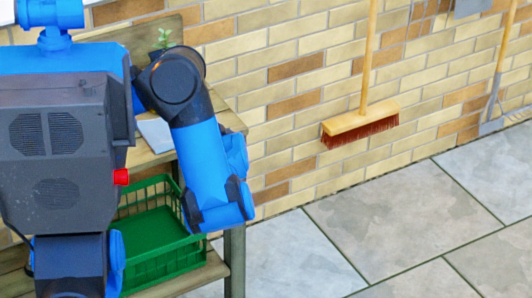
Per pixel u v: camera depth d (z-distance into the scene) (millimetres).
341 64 3098
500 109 3728
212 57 2790
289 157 3233
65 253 1699
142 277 2710
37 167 1538
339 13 2957
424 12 3015
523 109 3692
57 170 1547
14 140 1503
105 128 1508
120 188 1700
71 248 1703
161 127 2427
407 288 3105
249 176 3183
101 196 1602
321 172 3372
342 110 3235
